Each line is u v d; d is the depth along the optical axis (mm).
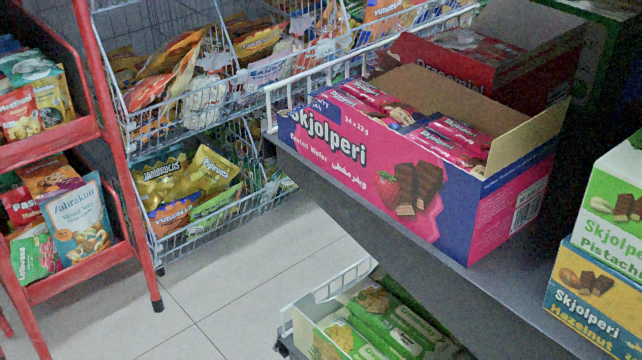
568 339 394
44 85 1396
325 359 703
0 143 1368
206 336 1713
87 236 1581
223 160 1946
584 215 358
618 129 586
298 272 1901
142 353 1669
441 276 466
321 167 542
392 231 493
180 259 1952
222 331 1724
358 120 472
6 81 1385
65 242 1554
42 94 1397
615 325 371
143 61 1786
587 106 602
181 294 1835
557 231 475
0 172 1354
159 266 1872
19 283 1437
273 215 2116
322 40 1768
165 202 1886
